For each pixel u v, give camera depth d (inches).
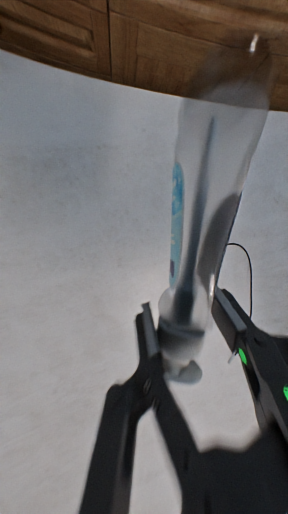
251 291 19.42
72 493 20.12
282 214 18.56
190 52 19.10
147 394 3.16
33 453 18.60
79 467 19.78
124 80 23.04
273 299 20.23
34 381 17.36
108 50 19.65
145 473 21.39
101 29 17.91
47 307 16.34
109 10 16.57
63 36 19.11
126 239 16.43
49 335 16.82
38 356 17.00
